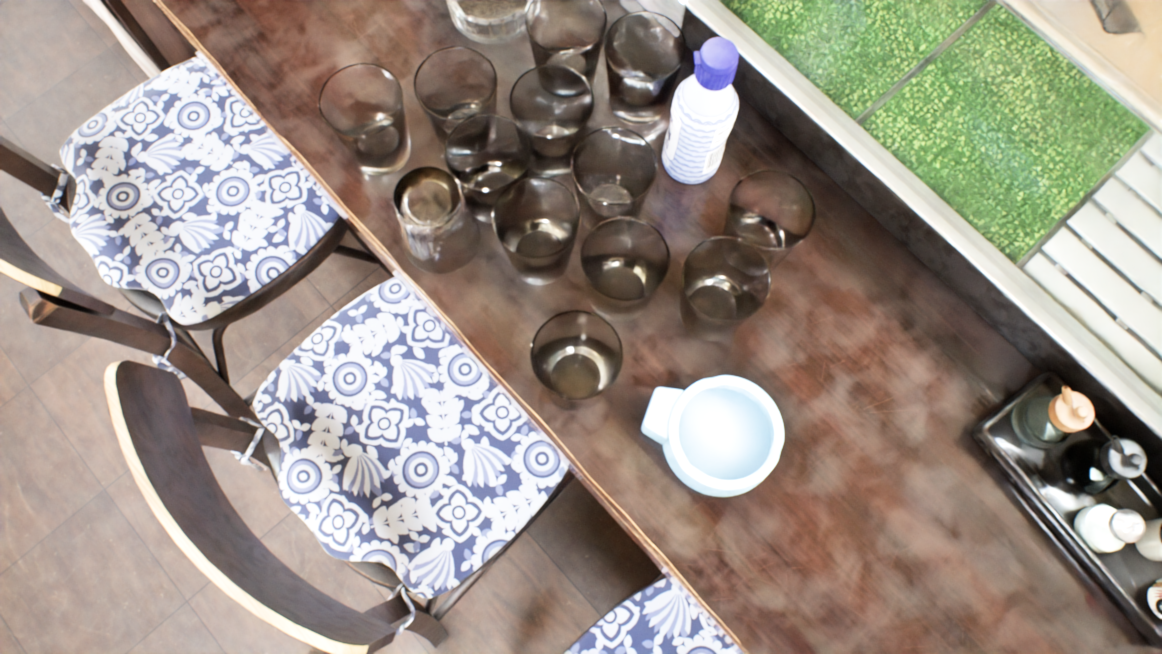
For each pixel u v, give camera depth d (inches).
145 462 35.14
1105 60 28.06
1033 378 36.23
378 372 47.70
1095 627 33.31
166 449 37.40
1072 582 33.81
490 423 47.02
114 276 49.60
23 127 81.39
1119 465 32.04
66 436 72.78
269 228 50.19
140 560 69.85
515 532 45.72
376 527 45.26
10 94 82.44
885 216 37.55
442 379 47.61
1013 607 33.53
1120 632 33.26
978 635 33.22
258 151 51.65
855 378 36.19
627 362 36.35
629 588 69.44
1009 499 34.75
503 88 40.17
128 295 50.38
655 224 38.20
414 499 45.81
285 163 51.42
